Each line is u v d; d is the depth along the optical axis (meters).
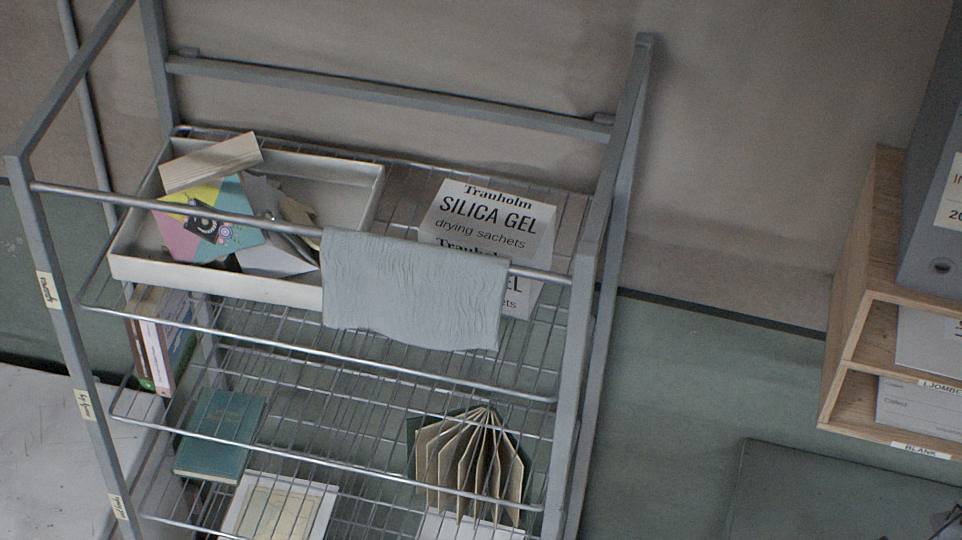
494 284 1.612
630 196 1.996
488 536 2.682
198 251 1.874
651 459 2.579
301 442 2.837
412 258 1.612
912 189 1.674
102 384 2.646
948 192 1.529
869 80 1.746
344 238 1.619
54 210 2.412
